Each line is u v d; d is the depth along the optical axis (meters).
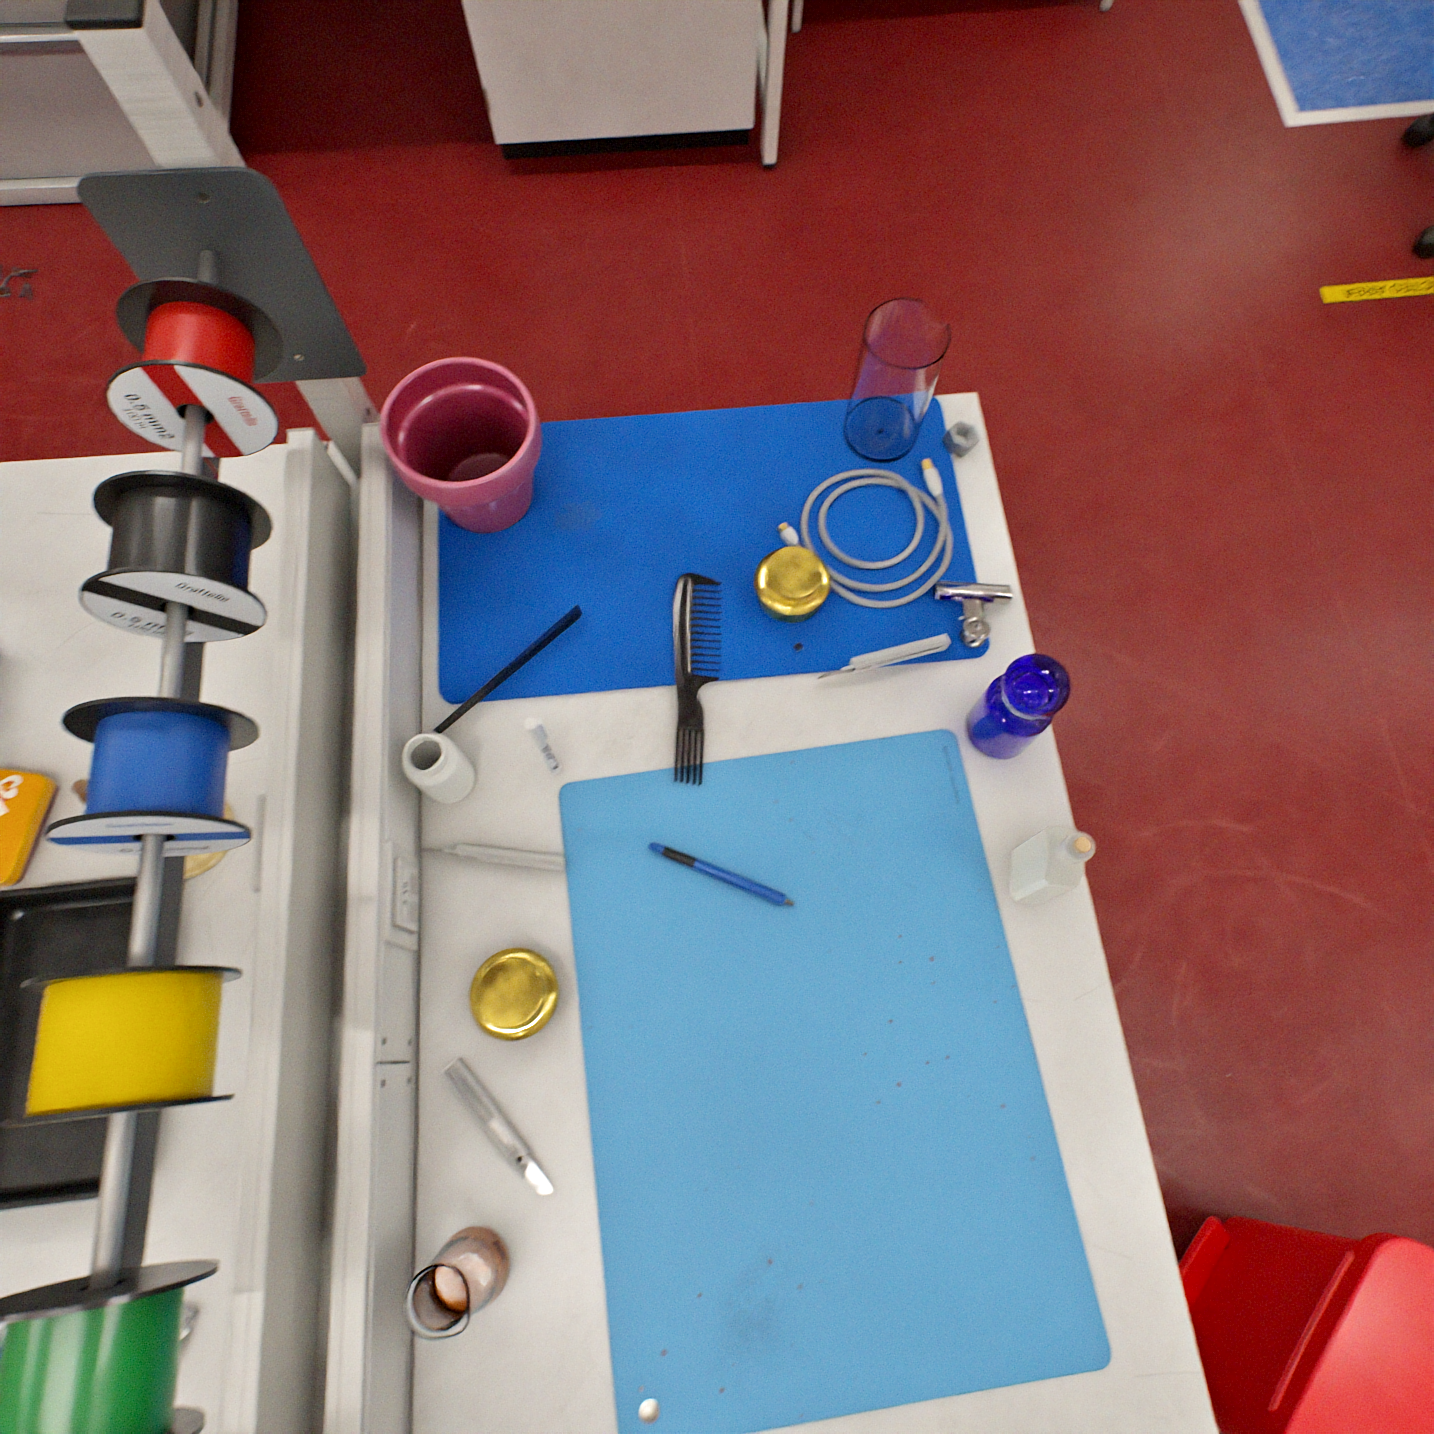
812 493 0.992
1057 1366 0.743
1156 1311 0.759
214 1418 0.729
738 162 2.356
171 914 0.677
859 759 0.904
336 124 2.380
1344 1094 1.656
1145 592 1.974
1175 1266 0.769
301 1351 0.719
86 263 2.225
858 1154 0.790
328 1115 0.799
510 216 2.291
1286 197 2.332
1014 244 2.278
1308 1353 1.170
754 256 2.259
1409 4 2.544
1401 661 1.927
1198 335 2.194
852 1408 0.732
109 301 2.191
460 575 0.963
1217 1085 1.657
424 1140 0.793
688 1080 0.807
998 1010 0.829
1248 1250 1.459
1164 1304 0.760
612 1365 0.740
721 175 2.341
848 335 2.186
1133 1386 0.742
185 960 0.839
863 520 0.989
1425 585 1.985
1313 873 1.782
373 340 2.165
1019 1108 0.803
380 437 0.903
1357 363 2.170
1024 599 1.966
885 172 2.350
